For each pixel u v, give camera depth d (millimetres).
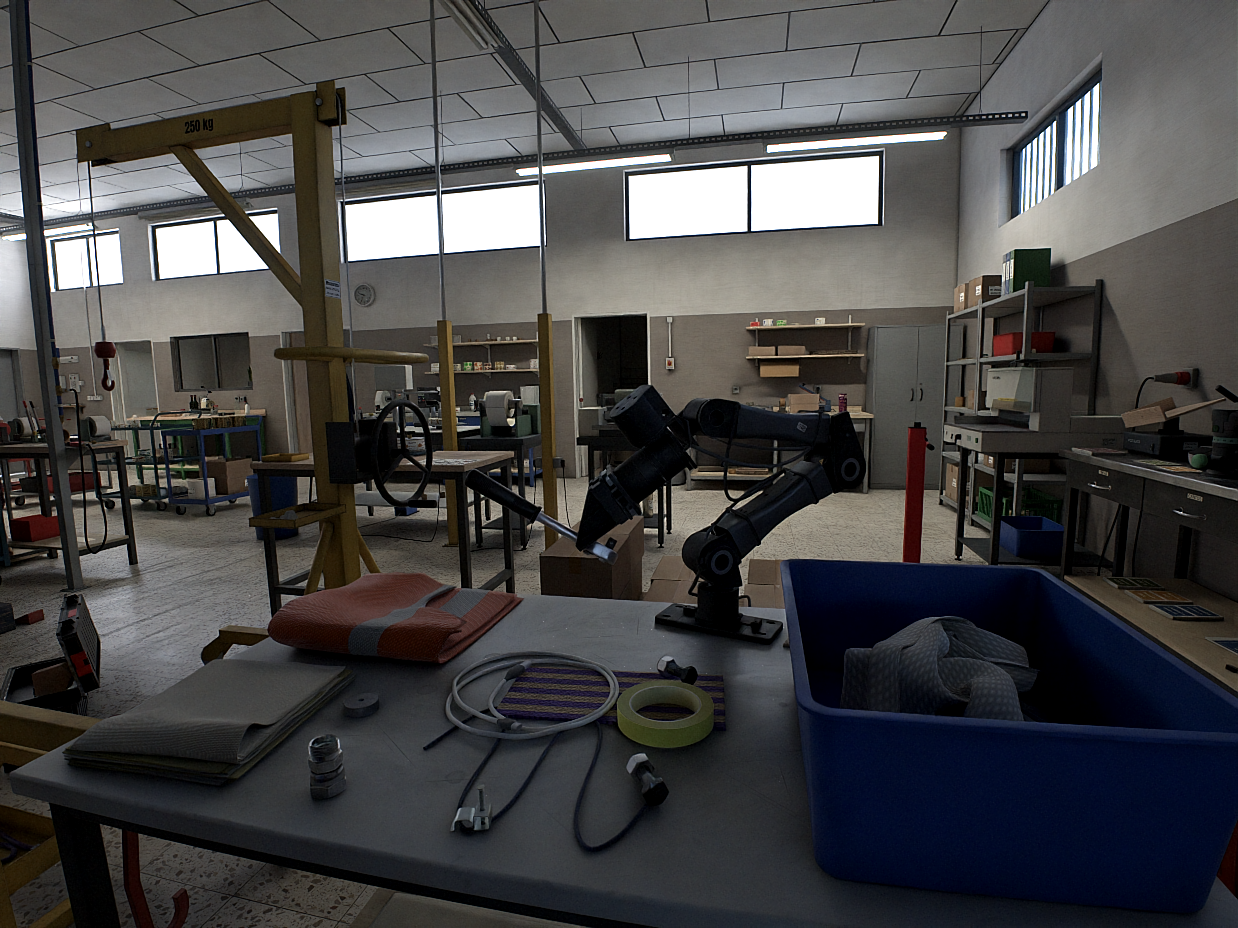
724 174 7277
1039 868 421
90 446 3630
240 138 1810
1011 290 4516
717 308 7404
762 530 946
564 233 7686
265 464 3048
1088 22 3912
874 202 6963
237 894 1429
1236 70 2644
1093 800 403
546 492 4405
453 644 897
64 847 617
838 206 7052
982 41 5045
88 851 626
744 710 715
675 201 7440
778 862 481
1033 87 4780
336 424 1771
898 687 535
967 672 558
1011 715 492
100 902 636
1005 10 4590
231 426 6349
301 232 1755
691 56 5337
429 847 504
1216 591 2824
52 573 4092
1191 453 2345
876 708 531
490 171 7787
